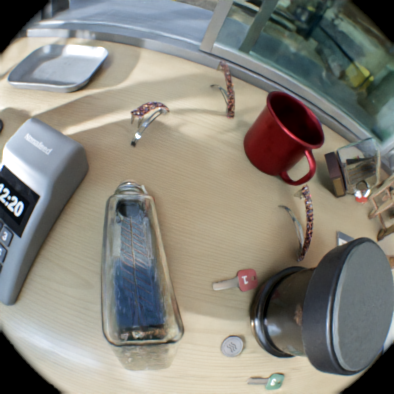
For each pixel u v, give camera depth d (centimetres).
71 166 16.3
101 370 12.8
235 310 19.4
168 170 23.9
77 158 16.7
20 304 12.6
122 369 13.6
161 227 20.9
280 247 24.1
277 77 35.8
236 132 29.9
